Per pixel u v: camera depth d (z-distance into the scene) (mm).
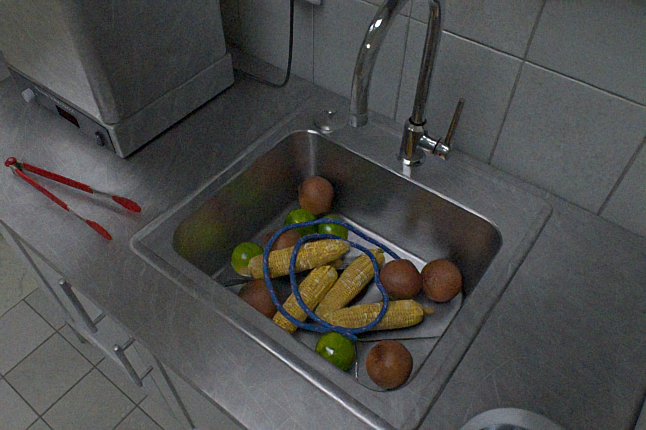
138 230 825
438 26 730
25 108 1023
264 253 895
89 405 1543
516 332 713
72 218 840
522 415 582
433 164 923
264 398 652
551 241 816
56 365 1623
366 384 840
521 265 786
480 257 889
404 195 929
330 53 1015
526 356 690
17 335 1689
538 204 863
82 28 742
